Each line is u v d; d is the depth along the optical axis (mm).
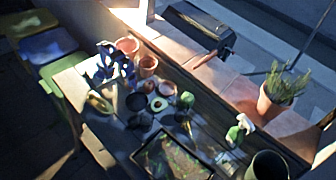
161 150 938
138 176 856
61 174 1467
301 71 3097
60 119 1736
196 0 4087
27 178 1452
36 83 1936
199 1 4084
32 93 1853
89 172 1496
